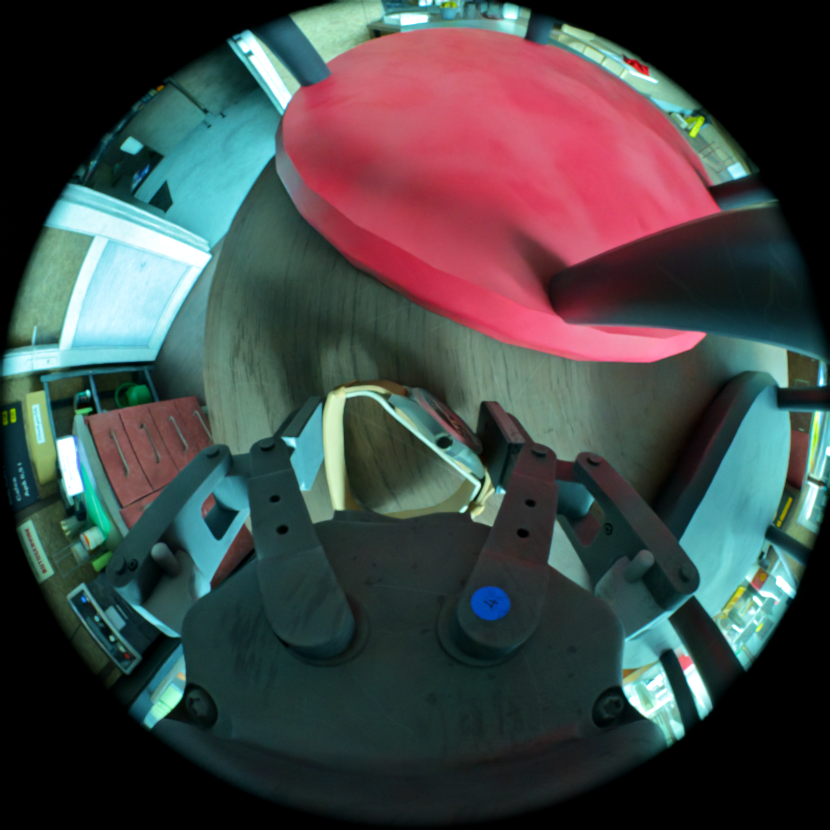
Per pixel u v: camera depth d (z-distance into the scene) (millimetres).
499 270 85
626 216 76
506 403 131
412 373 131
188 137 896
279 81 371
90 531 365
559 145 72
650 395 126
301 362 133
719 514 94
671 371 122
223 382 136
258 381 135
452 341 128
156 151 658
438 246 84
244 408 138
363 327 129
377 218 83
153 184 986
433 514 60
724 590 107
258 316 130
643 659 120
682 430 127
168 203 1035
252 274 126
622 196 74
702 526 96
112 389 978
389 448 137
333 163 79
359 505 138
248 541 917
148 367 1155
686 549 98
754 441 85
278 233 122
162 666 228
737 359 114
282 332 131
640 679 400
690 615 60
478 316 95
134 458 600
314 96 69
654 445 130
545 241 82
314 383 134
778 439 81
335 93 69
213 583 638
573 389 128
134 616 336
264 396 136
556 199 78
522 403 131
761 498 91
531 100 66
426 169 79
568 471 79
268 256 124
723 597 109
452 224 83
